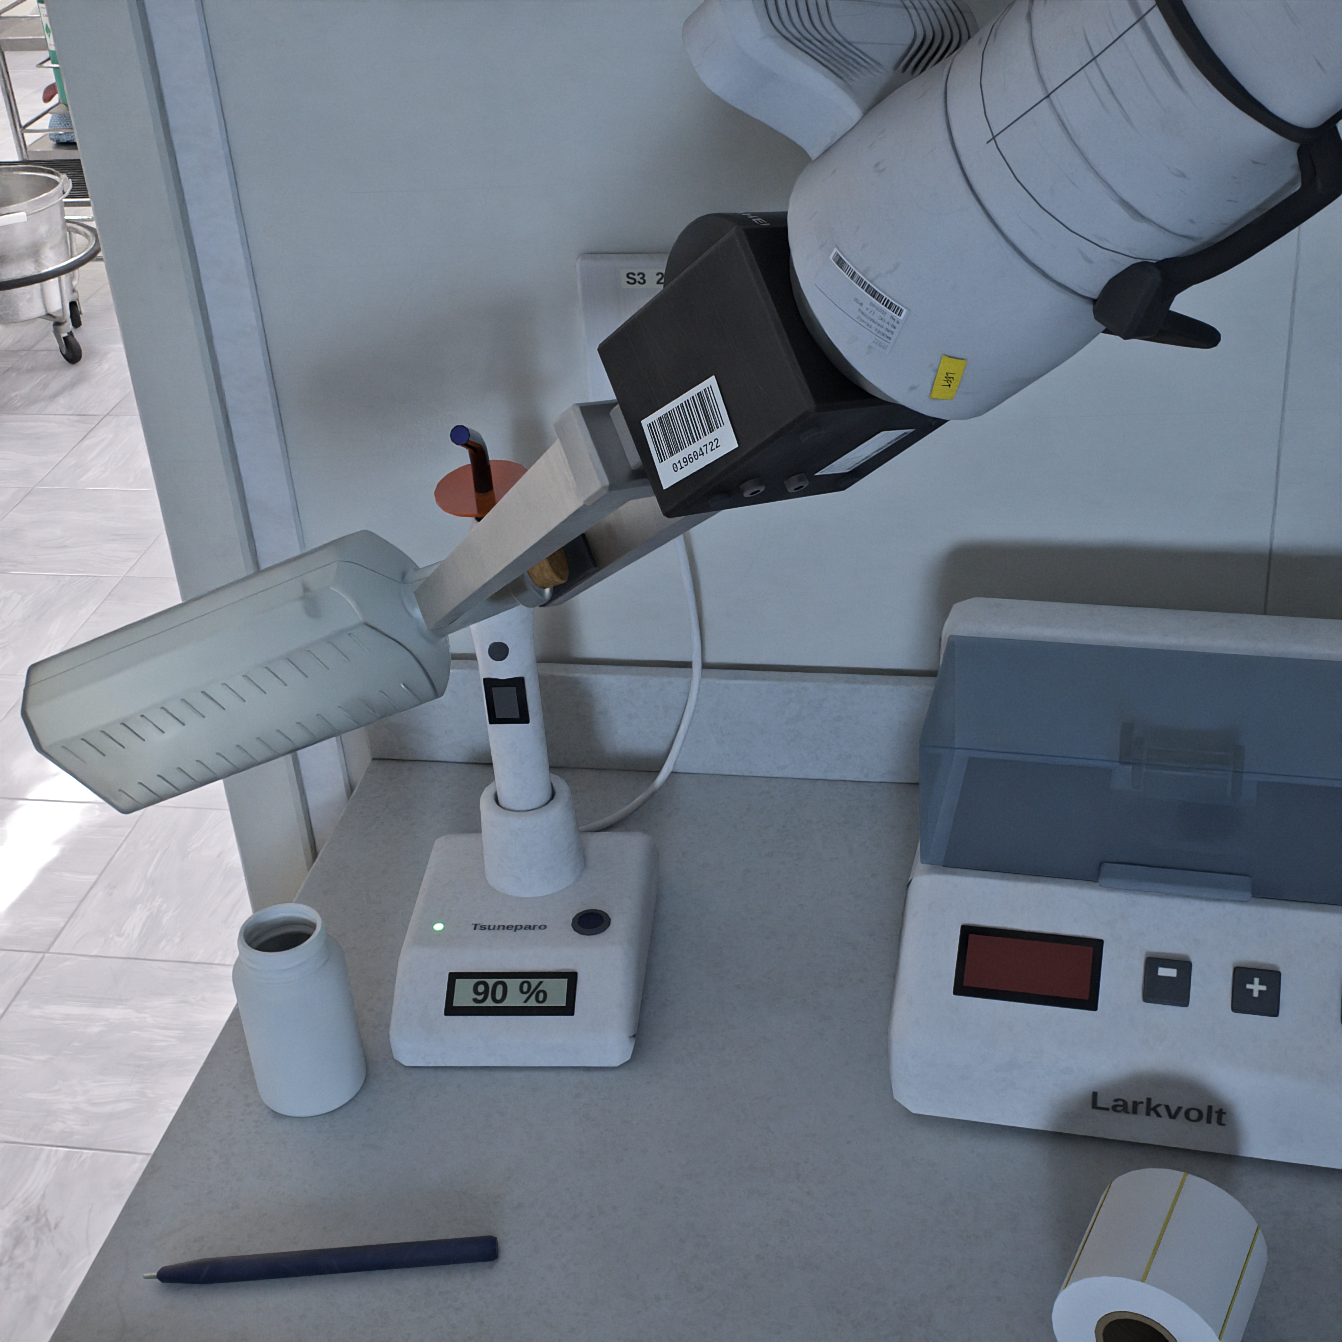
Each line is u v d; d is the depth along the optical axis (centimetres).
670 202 93.9
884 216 45.4
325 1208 83.3
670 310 51.2
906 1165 82.9
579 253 96.0
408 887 101.5
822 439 51.0
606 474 52.9
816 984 92.9
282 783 114.9
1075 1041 81.2
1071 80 41.5
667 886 100.0
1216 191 41.7
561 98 92.3
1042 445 96.7
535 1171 84.1
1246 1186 80.6
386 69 93.1
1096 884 84.0
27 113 567.1
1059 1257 78.2
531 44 91.2
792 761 106.4
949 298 45.3
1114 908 83.2
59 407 385.5
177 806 267.2
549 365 99.4
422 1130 86.7
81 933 245.3
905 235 45.1
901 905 97.3
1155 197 42.0
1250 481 95.7
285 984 84.4
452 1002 89.6
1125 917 82.9
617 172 93.6
